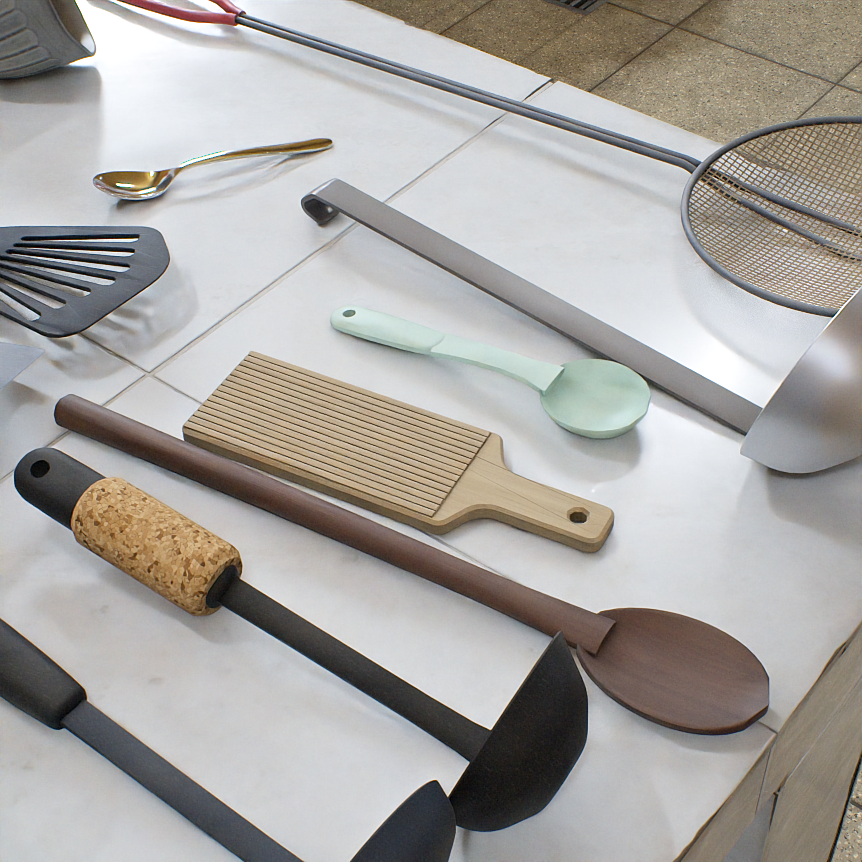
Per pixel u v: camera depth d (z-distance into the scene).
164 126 0.929
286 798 0.593
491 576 0.653
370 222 0.827
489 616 0.656
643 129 0.924
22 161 0.903
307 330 0.792
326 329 0.792
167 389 0.760
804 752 0.873
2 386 0.712
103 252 0.840
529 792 0.539
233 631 0.651
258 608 0.638
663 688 0.621
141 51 0.992
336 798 0.592
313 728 0.616
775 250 0.838
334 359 0.776
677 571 0.674
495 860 0.573
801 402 0.648
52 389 0.760
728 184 0.868
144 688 0.630
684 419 0.743
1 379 0.717
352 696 0.627
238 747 0.609
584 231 0.851
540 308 0.785
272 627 0.634
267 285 0.819
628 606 0.660
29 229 0.835
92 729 0.603
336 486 0.700
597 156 0.904
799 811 0.943
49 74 0.972
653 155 0.874
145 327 0.794
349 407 0.735
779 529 0.692
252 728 0.616
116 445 0.720
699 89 2.522
